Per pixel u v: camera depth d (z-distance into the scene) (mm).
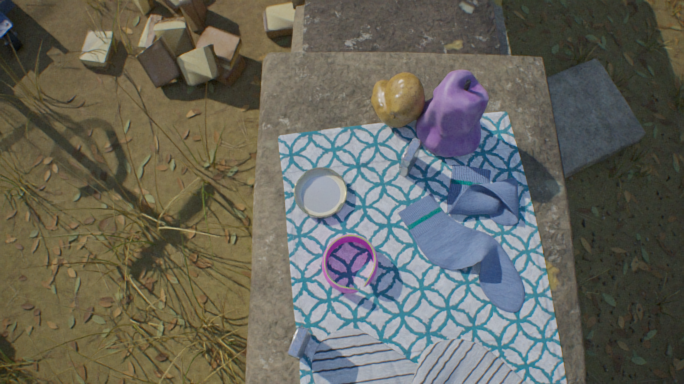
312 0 927
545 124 753
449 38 895
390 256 688
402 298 669
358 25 906
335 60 793
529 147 740
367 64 790
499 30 921
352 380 633
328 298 671
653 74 1612
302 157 737
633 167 1488
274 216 711
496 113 757
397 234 698
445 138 703
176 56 1636
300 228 703
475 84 656
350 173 728
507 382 628
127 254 1306
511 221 699
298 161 735
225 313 1247
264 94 782
